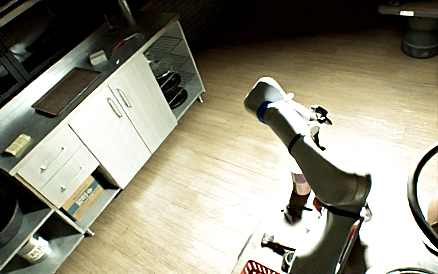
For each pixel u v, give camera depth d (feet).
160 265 6.846
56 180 6.457
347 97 8.702
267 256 4.031
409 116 7.812
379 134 7.686
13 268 7.174
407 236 3.778
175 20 7.986
